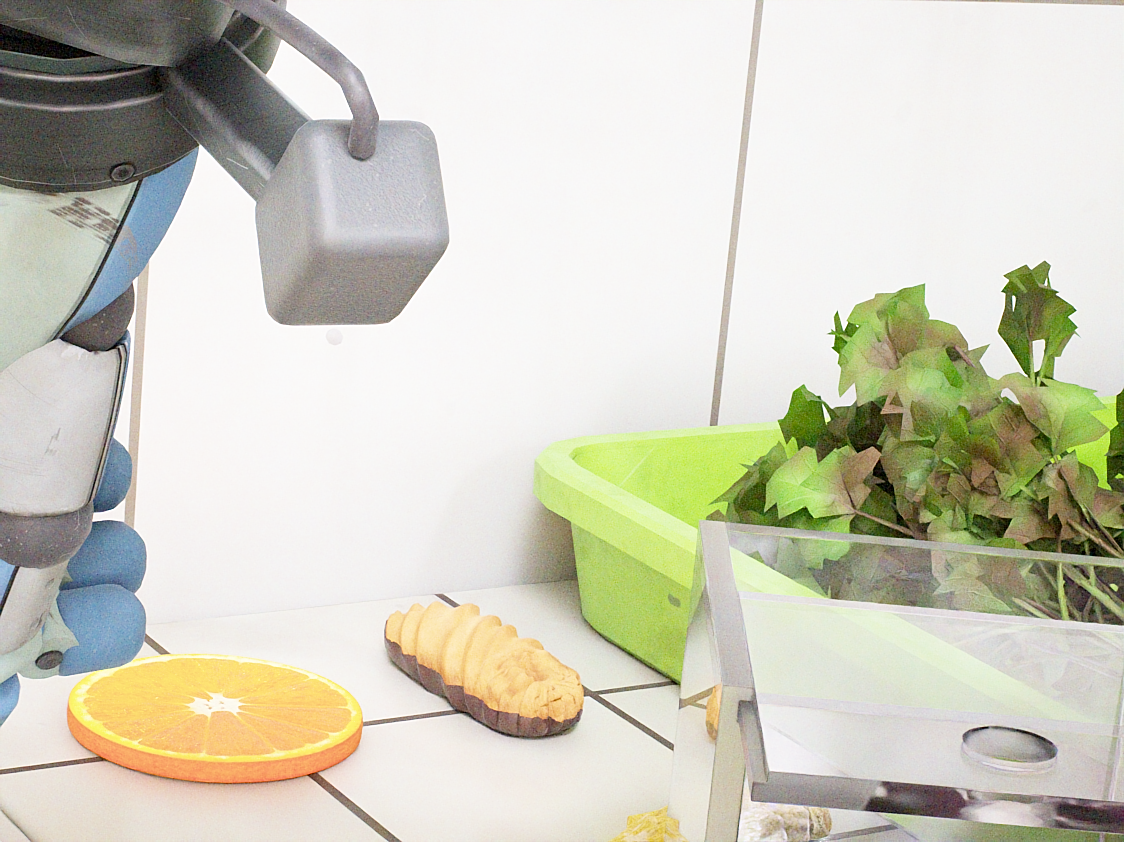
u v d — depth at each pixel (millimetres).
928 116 925
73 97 389
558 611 860
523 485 878
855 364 797
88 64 387
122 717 729
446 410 856
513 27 833
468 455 865
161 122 396
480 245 847
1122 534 775
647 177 873
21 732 729
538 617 853
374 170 343
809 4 888
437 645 781
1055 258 971
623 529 795
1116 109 968
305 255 342
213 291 804
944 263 945
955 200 941
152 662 768
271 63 413
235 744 718
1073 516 759
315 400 831
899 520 845
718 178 887
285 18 348
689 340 898
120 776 708
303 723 736
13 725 733
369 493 849
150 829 679
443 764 736
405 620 794
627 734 768
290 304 353
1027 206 958
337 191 340
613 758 751
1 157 395
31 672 508
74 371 436
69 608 508
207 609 830
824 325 925
